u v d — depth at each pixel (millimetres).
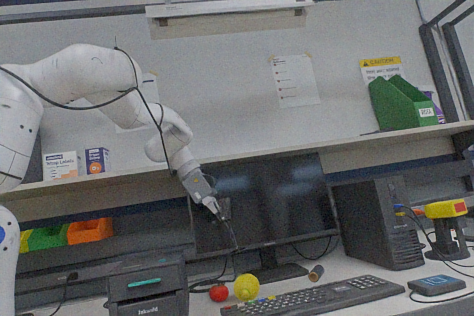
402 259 902
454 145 1519
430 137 1484
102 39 1434
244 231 1060
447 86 1542
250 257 1318
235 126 1425
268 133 1436
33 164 1197
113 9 1079
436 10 1689
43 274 1161
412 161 1493
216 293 849
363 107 1519
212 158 1099
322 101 1500
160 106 754
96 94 615
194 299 932
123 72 566
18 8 1417
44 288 1152
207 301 891
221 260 1302
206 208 1071
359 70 1558
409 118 1282
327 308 666
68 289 1215
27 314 1049
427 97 1282
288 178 1132
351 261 1071
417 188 1468
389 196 904
